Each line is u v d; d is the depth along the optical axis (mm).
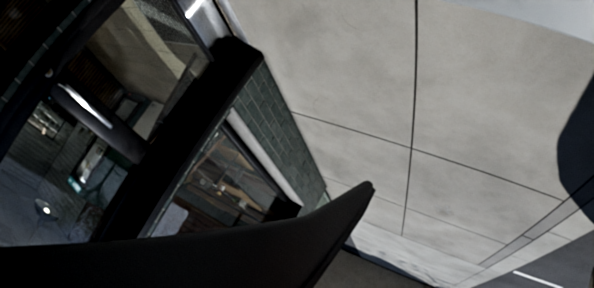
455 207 2613
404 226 3848
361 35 1483
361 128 2288
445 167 2138
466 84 1382
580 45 828
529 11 292
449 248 3734
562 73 978
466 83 1376
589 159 1220
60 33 921
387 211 3655
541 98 1156
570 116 1113
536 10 285
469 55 1226
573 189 1479
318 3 1430
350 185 3500
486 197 2174
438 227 3268
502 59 1133
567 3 250
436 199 2677
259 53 2049
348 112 2186
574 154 1270
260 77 2138
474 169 1955
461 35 1162
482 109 1457
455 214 2741
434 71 1432
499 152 1656
